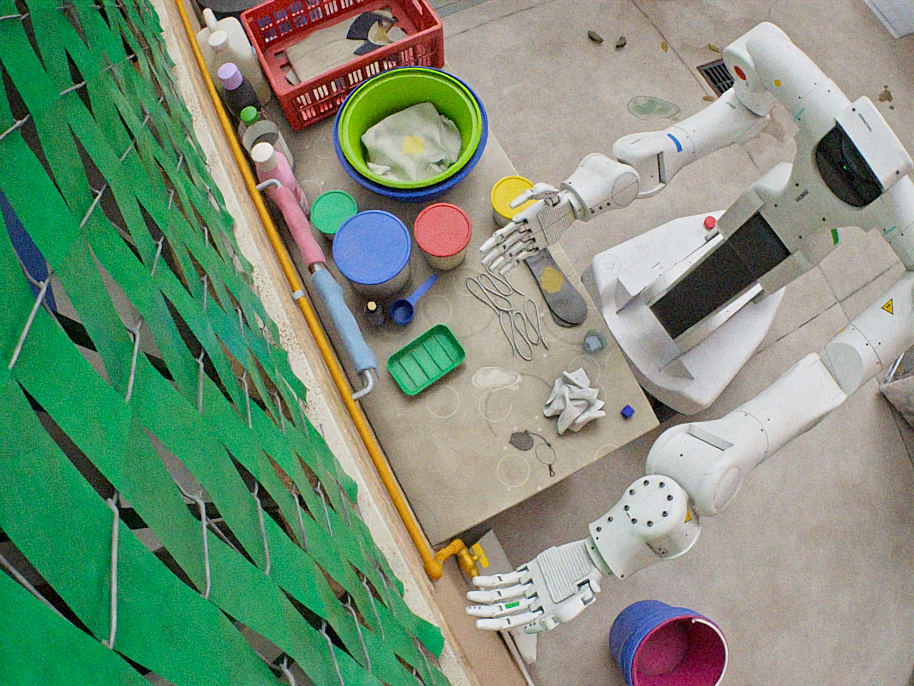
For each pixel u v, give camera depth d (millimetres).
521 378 1324
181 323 1061
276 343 853
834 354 862
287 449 614
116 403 297
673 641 1829
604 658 1951
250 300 826
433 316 1350
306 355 941
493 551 1929
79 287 310
